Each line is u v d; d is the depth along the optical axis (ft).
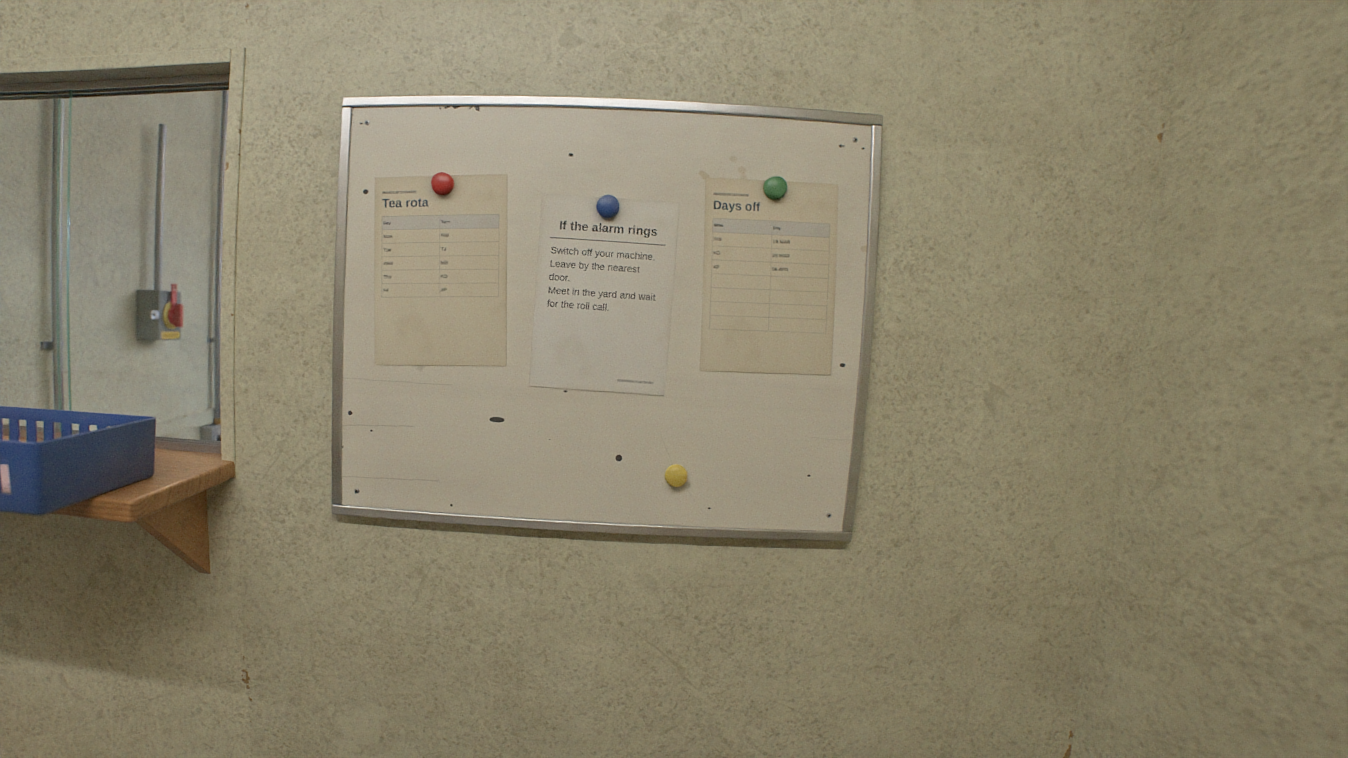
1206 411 1.892
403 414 2.350
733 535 2.285
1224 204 1.876
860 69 2.145
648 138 2.190
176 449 2.587
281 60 2.303
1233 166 1.860
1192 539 1.914
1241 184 1.835
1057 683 2.295
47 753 2.687
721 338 2.233
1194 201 1.963
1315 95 1.695
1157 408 2.051
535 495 2.340
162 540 2.238
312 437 2.430
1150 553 2.047
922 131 2.148
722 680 2.398
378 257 2.300
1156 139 2.082
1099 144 2.099
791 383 2.231
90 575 2.574
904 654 2.332
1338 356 1.604
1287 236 1.719
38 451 1.590
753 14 2.157
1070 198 2.125
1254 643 1.747
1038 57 2.088
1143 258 2.123
